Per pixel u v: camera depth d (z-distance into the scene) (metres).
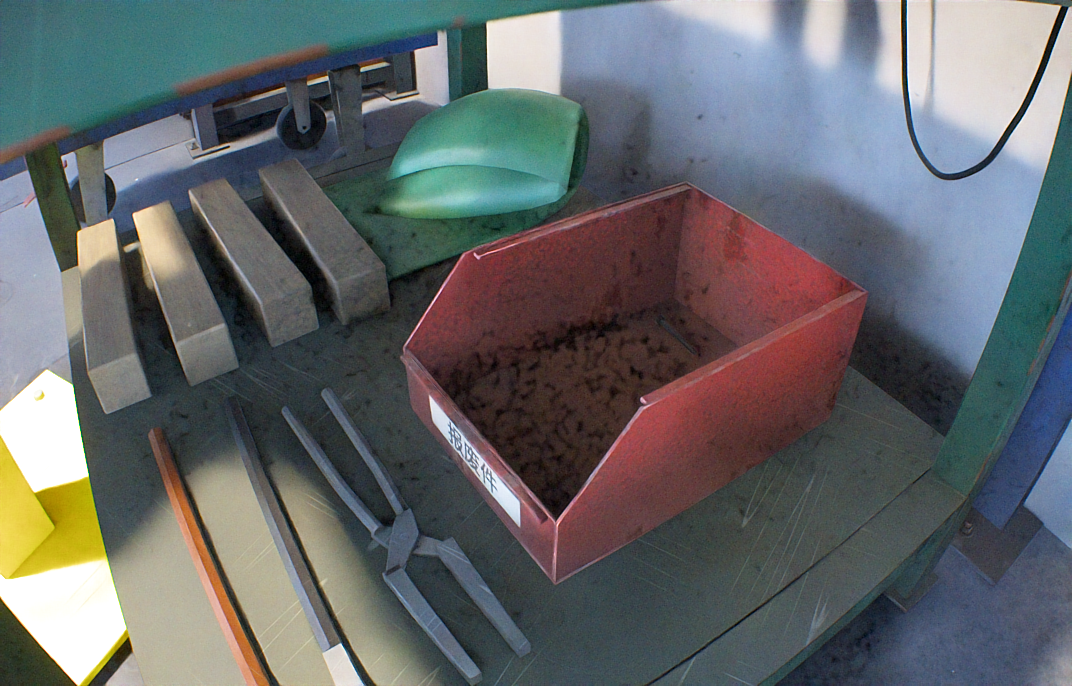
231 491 0.637
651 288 0.828
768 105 0.989
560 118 0.956
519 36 1.437
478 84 1.187
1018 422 0.738
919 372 0.932
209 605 0.543
